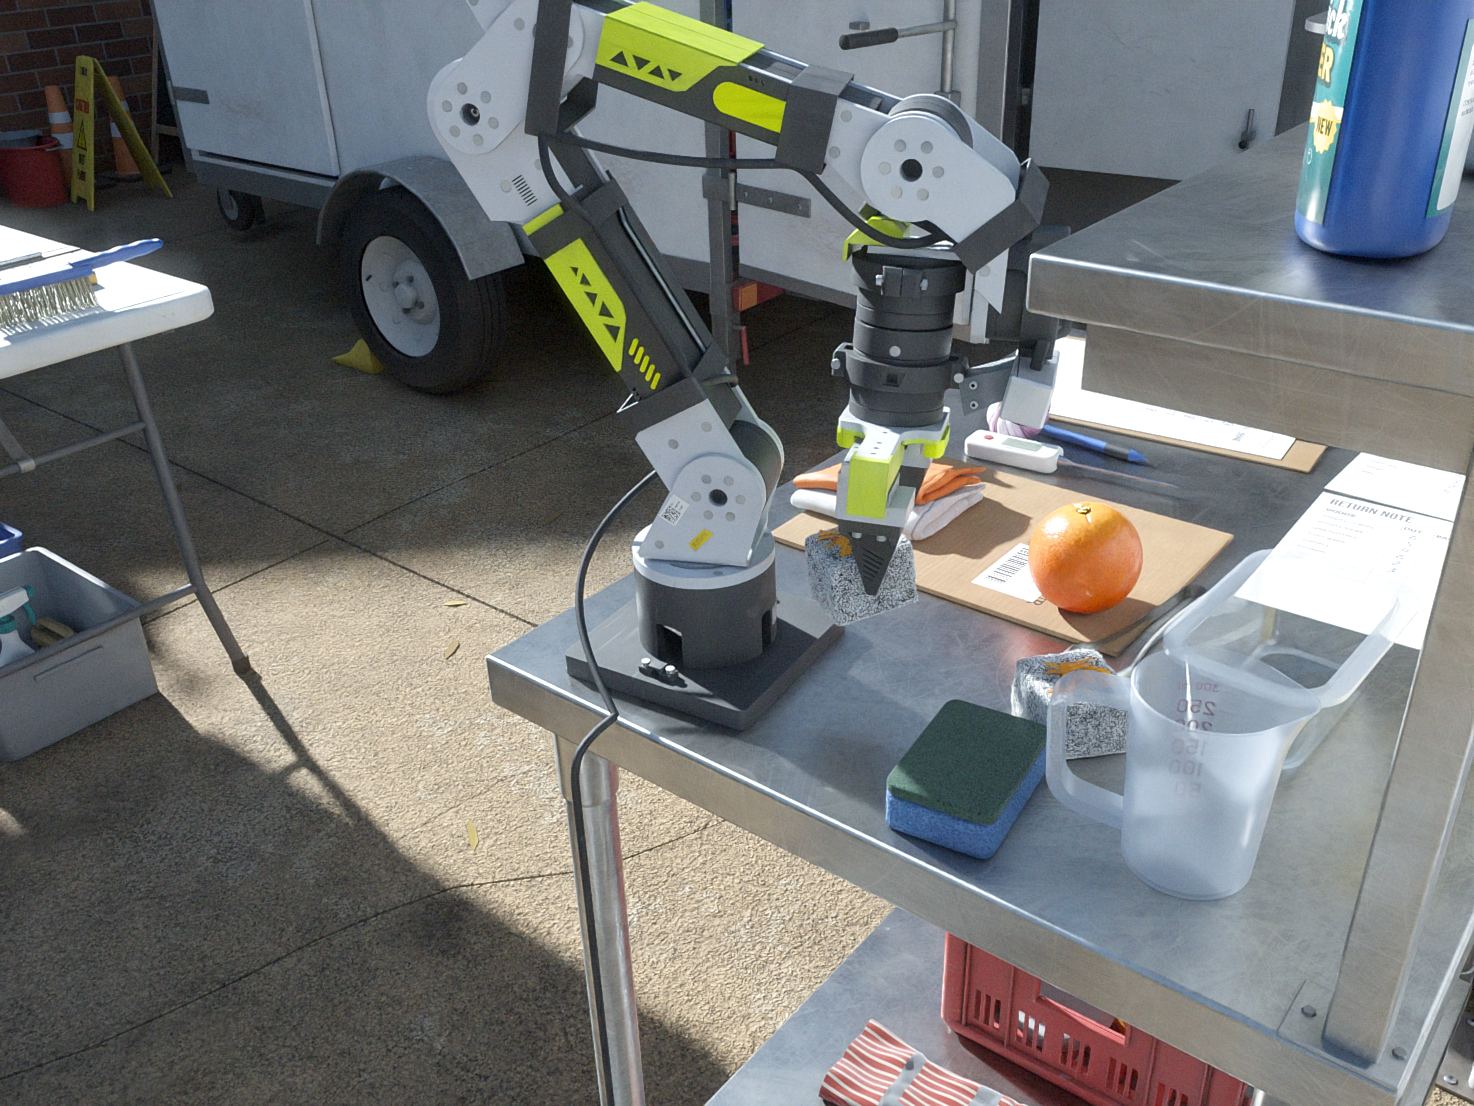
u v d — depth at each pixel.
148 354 4.079
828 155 0.701
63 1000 1.764
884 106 0.736
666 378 0.780
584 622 0.853
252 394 3.749
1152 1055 1.206
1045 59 3.797
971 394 0.757
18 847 2.042
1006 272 0.717
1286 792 0.756
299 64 3.705
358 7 3.495
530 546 2.882
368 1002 1.746
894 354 0.743
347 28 3.557
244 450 3.394
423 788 2.144
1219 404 0.521
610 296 0.762
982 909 0.694
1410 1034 0.599
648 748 0.827
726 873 1.947
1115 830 0.731
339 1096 1.615
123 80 6.432
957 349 3.921
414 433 3.463
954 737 0.758
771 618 0.874
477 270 3.344
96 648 2.287
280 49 3.733
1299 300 0.469
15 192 5.837
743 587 0.838
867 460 0.703
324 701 2.373
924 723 0.825
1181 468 1.145
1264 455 1.155
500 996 1.749
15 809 2.125
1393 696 0.837
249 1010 1.740
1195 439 1.190
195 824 2.079
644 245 0.795
